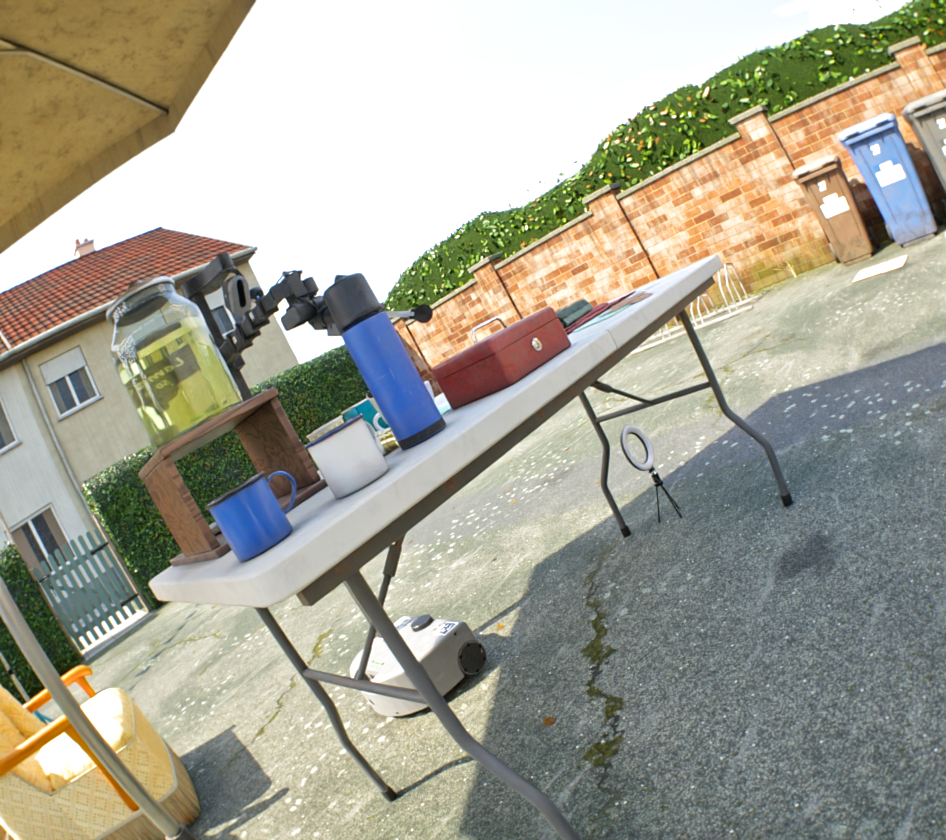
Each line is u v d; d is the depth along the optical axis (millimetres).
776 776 794
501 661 1684
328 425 1150
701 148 5608
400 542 1100
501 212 7737
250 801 1451
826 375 2399
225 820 1381
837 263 4655
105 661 4414
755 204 5129
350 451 747
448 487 811
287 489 1059
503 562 2433
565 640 1623
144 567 5726
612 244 6247
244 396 1713
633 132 6004
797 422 2134
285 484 1055
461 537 3039
